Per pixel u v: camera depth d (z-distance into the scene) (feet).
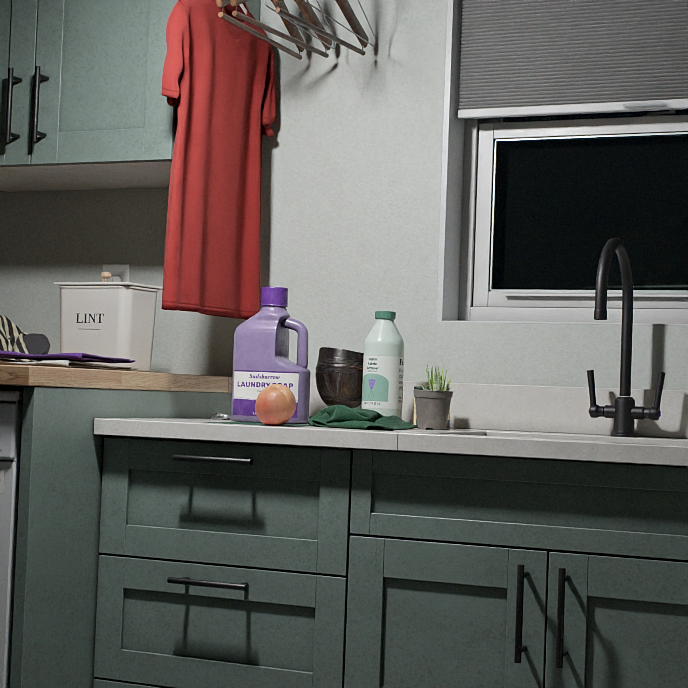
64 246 12.281
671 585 8.145
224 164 10.618
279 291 10.227
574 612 8.360
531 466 8.506
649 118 10.708
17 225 12.488
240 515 9.293
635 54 10.514
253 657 9.206
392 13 11.162
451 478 8.729
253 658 9.206
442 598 8.715
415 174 11.019
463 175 11.233
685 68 10.369
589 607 8.353
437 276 10.907
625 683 8.248
